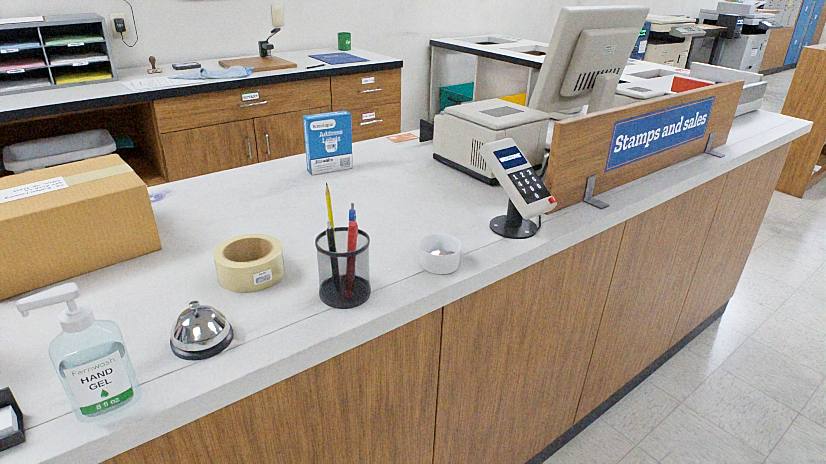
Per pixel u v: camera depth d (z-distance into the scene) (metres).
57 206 0.765
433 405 1.023
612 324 1.446
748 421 1.728
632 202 1.136
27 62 2.046
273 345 0.692
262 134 2.434
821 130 3.263
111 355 0.545
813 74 3.212
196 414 0.618
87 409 0.552
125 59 2.449
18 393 0.597
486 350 1.064
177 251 0.902
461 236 0.977
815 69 3.195
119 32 2.381
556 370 1.330
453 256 0.842
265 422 0.752
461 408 1.098
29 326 0.707
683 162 1.380
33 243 0.760
